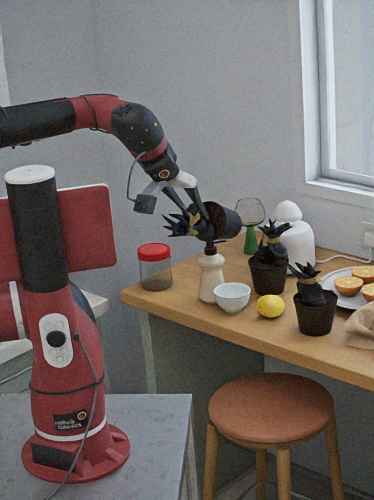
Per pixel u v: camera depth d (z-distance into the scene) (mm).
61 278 1434
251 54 2393
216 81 2520
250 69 2416
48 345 1462
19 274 1462
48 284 1422
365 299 2091
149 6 2587
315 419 2096
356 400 2605
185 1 2482
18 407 1782
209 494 2282
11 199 1368
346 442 2700
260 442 2056
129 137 1804
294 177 2450
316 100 2394
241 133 2531
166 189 1990
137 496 1482
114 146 2941
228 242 2553
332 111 2466
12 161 2703
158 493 1487
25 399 1812
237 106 2502
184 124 2676
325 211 2424
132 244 3069
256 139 2500
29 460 1578
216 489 2808
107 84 2850
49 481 1531
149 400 1784
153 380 2436
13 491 1508
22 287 1501
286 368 2765
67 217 1440
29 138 1818
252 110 2469
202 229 2011
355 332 1924
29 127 1798
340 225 2406
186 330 2477
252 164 2547
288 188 2486
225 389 2259
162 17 2568
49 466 1556
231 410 2156
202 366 2576
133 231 3038
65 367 1478
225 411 2157
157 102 2721
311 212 2461
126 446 1615
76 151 2891
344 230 2402
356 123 3952
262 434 2056
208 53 2500
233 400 2197
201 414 2634
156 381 2435
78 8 2733
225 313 2122
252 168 2552
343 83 3794
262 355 2800
